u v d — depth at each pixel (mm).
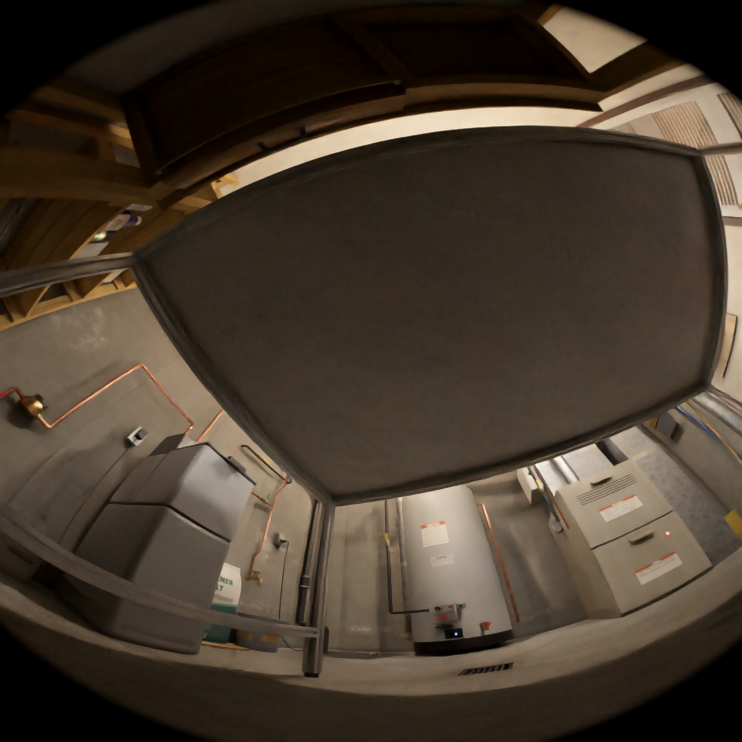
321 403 809
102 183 245
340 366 744
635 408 866
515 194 497
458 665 418
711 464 1132
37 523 386
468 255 589
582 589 935
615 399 833
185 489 730
